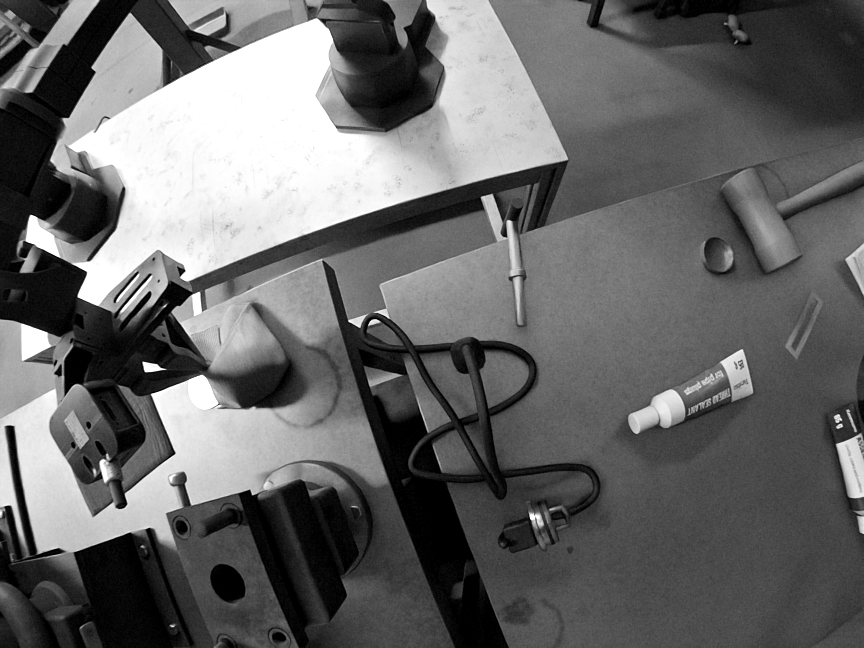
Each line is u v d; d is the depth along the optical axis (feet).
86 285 1.770
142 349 0.767
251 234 1.745
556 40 4.797
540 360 1.184
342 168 1.773
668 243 1.224
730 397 1.090
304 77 1.889
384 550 1.114
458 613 2.533
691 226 1.230
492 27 1.887
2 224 0.421
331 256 4.404
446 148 1.763
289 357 1.221
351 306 4.300
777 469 1.085
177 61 3.098
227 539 0.668
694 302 1.189
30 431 1.228
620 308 1.197
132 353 0.754
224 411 1.203
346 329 1.291
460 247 4.346
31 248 0.539
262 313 1.249
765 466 1.090
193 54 3.123
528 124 1.767
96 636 0.738
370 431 1.174
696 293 1.193
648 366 1.165
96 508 1.159
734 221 1.226
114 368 0.739
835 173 1.243
